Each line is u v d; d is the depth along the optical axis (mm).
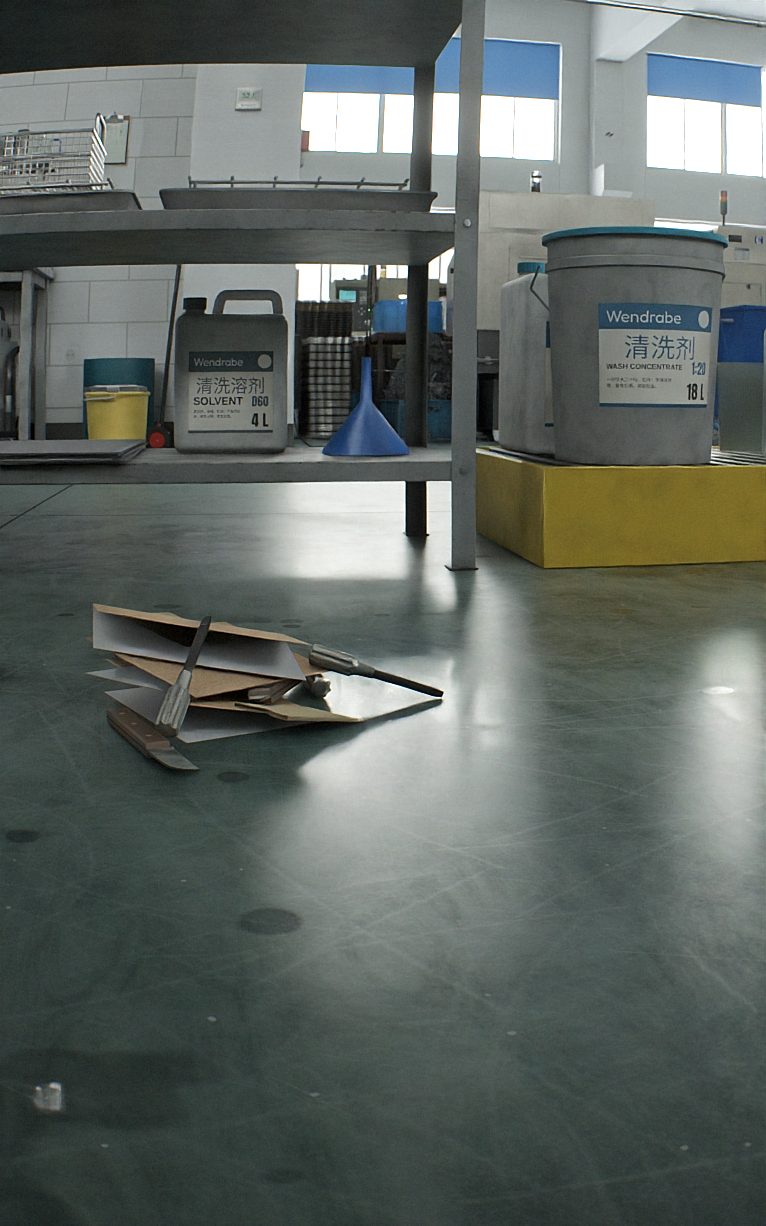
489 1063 424
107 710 871
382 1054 425
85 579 1570
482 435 6902
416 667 1129
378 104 18790
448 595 1545
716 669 1140
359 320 12289
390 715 952
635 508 1833
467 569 1768
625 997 485
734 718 961
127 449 1709
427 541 2110
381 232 1720
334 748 853
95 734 840
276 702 954
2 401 4814
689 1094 401
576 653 1208
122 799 703
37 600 1386
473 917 569
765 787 782
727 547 1883
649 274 1884
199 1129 348
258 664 956
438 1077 410
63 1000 426
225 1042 418
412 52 2054
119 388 4337
